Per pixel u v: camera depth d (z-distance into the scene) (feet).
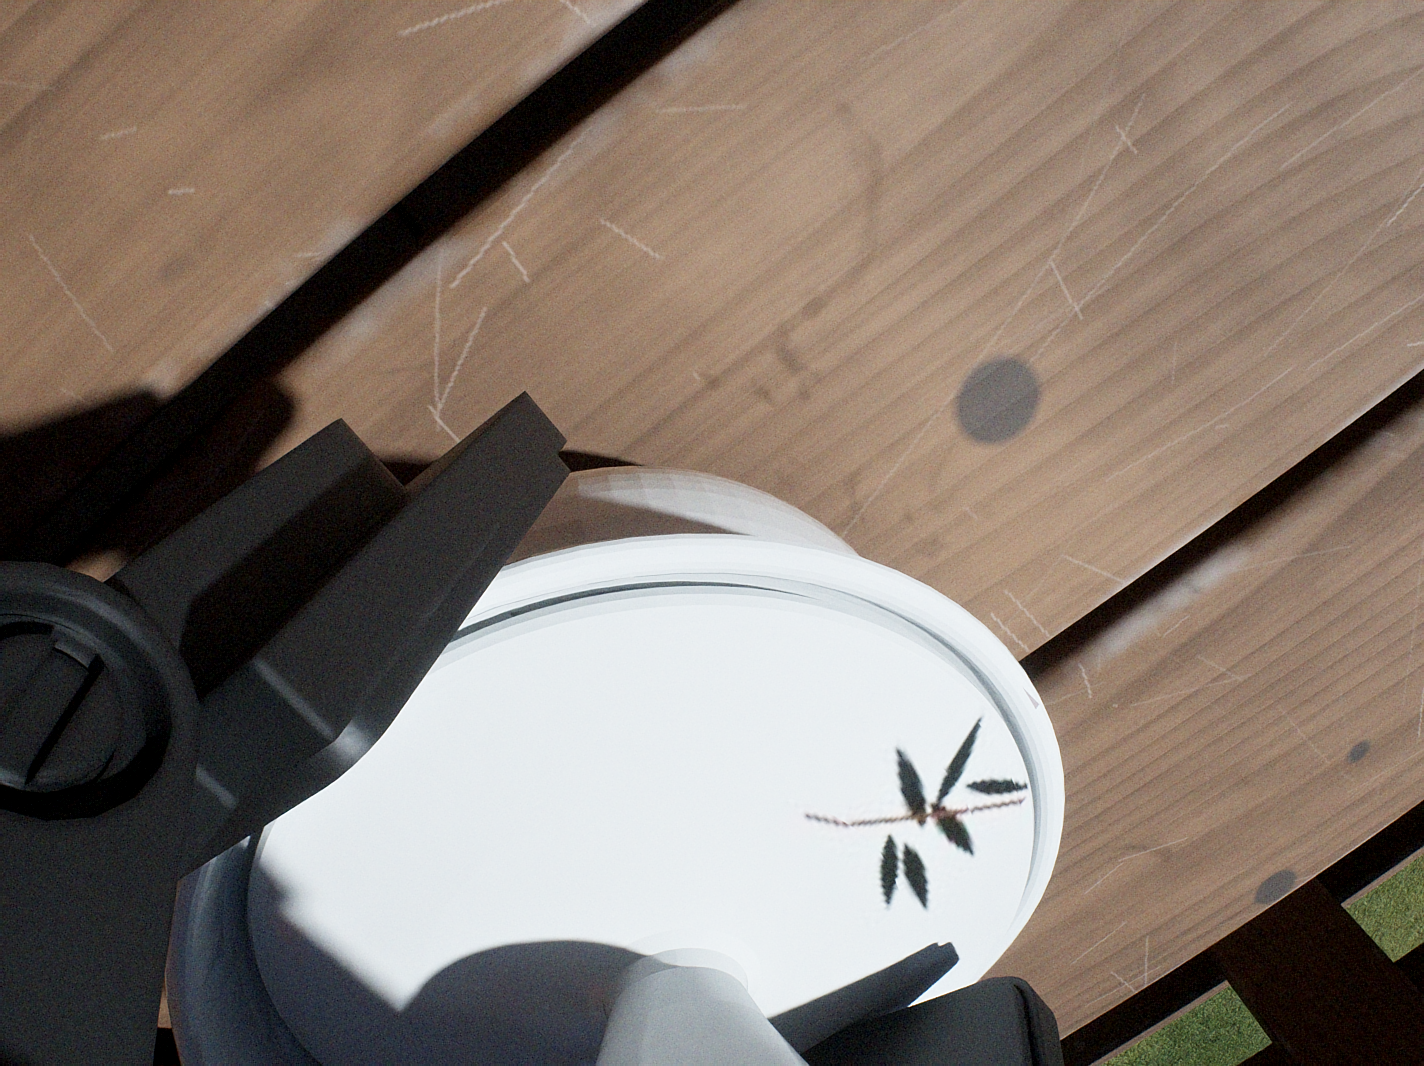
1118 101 0.397
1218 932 0.717
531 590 0.243
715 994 0.267
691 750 0.265
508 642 0.249
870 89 0.377
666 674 0.257
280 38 0.328
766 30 0.359
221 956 0.281
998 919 0.341
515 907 0.274
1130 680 0.561
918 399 0.447
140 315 0.363
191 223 0.351
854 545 0.479
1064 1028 0.736
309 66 0.334
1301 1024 1.756
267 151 0.345
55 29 0.310
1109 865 0.643
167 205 0.346
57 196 0.336
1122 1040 2.318
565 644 0.250
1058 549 0.505
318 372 0.390
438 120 0.353
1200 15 0.385
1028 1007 0.302
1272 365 0.476
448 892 0.270
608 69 2.509
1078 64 0.386
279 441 0.399
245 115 0.338
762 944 0.296
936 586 0.500
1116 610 0.556
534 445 0.219
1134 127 0.404
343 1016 0.297
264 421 0.394
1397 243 0.456
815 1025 0.331
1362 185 0.437
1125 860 0.644
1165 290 0.444
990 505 0.483
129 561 0.410
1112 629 0.550
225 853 0.262
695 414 0.430
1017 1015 0.295
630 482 0.339
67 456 0.383
